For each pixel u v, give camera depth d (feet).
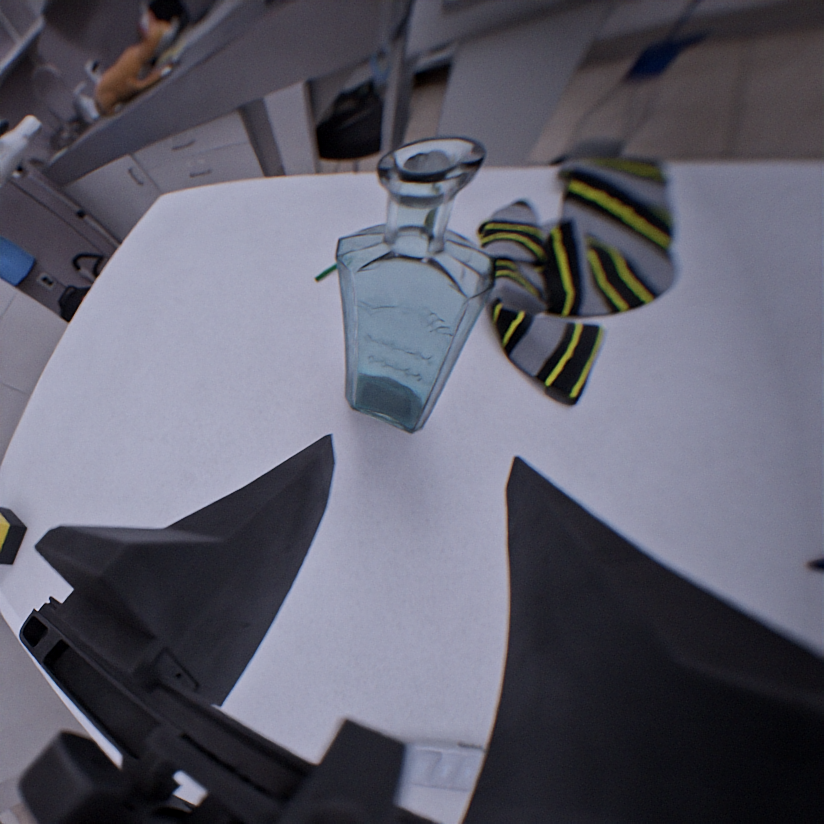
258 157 1.185
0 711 3.472
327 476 0.222
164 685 0.172
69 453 1.259
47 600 1.287
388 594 0.528
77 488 1.210
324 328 0.599
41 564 1.327
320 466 0.207
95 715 0.191
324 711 0.598
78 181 2.472
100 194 2.753
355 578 0.587
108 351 1.157
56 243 3.623
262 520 0.181
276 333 0.703
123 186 2.434
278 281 0.669
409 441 0.482
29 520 1.407
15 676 4.163
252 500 0.190
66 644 0.249
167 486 0.948
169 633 0.166
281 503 0.188
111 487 1.096
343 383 0.589
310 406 0.659
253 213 0.666
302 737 0.622
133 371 1.061
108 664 0.202
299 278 0.617
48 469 1.343
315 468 0.203
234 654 0.221
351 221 0.415
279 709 0.677
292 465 0.204
